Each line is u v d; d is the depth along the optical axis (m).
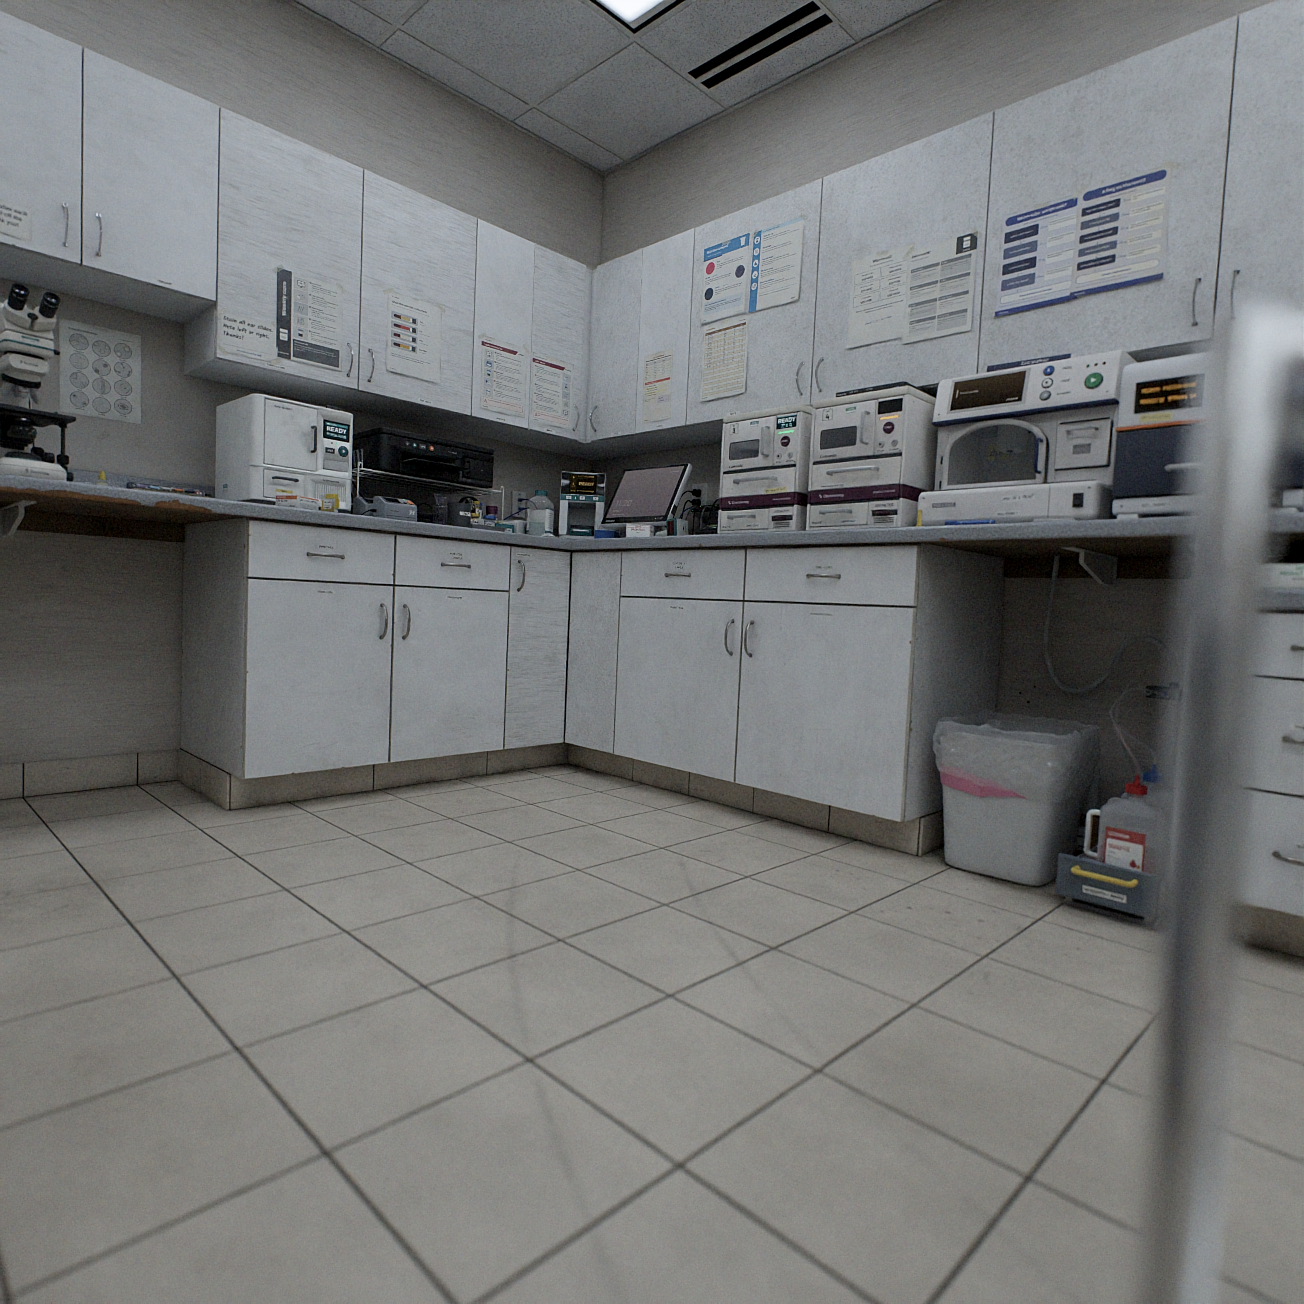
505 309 3.196
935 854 2.303
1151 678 2.311
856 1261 0.843
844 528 2.363
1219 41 1.918
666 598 2.830
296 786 2.561
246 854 2.037
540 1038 1.244
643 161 3.726
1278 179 1.842
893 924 1.767
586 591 3.096
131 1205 0.875
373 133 3.100
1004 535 1.971
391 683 2.662
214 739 2.518
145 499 2.100
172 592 2.721
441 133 3.300
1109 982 1.528
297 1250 0.825
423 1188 0.919
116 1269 0.793
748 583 2.552
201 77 2.677
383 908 1.728
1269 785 1.632
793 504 2.495
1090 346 2.118
